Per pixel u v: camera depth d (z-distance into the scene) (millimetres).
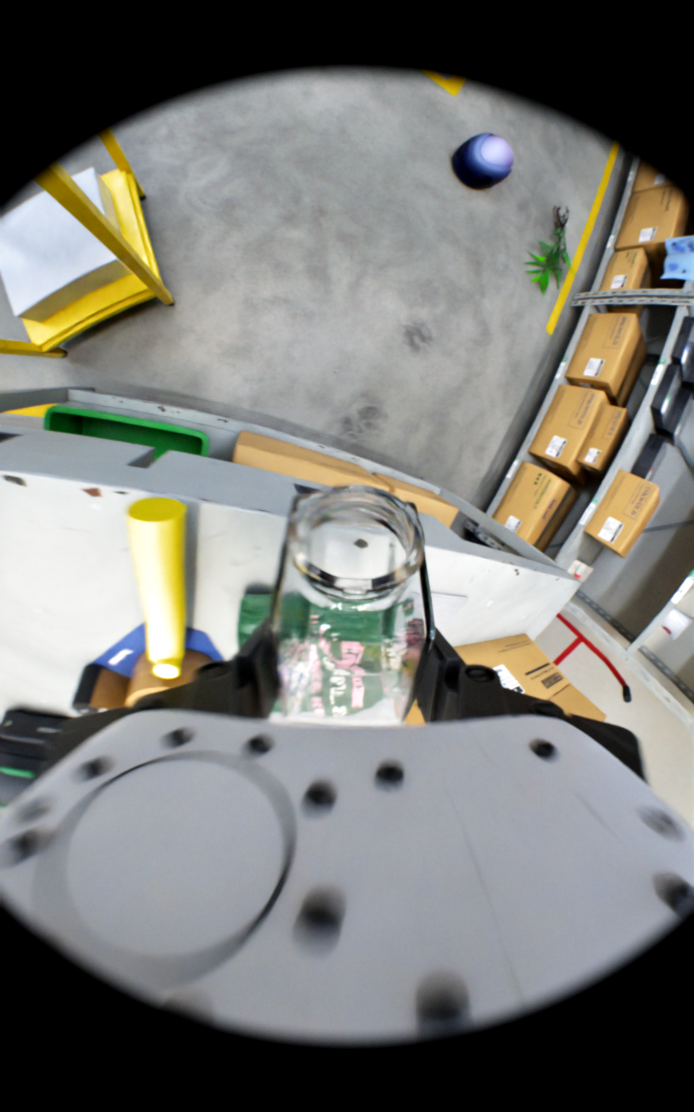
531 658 486
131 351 540
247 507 192
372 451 1017
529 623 548
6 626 149
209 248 443
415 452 1078
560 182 393
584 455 889
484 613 415
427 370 880
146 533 126
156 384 628
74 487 129
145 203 286
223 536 192
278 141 266
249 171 317
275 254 512
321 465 600
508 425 1140
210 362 653
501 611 438
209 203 353
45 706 219
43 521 129
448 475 1203
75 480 128
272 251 504
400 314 727
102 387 559
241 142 243
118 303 382
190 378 659
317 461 629
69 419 430
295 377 769
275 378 751
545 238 585
